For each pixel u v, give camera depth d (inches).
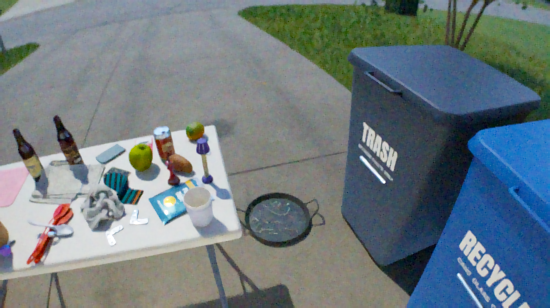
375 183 56.62
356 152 60.20
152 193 39.52
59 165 43.23
